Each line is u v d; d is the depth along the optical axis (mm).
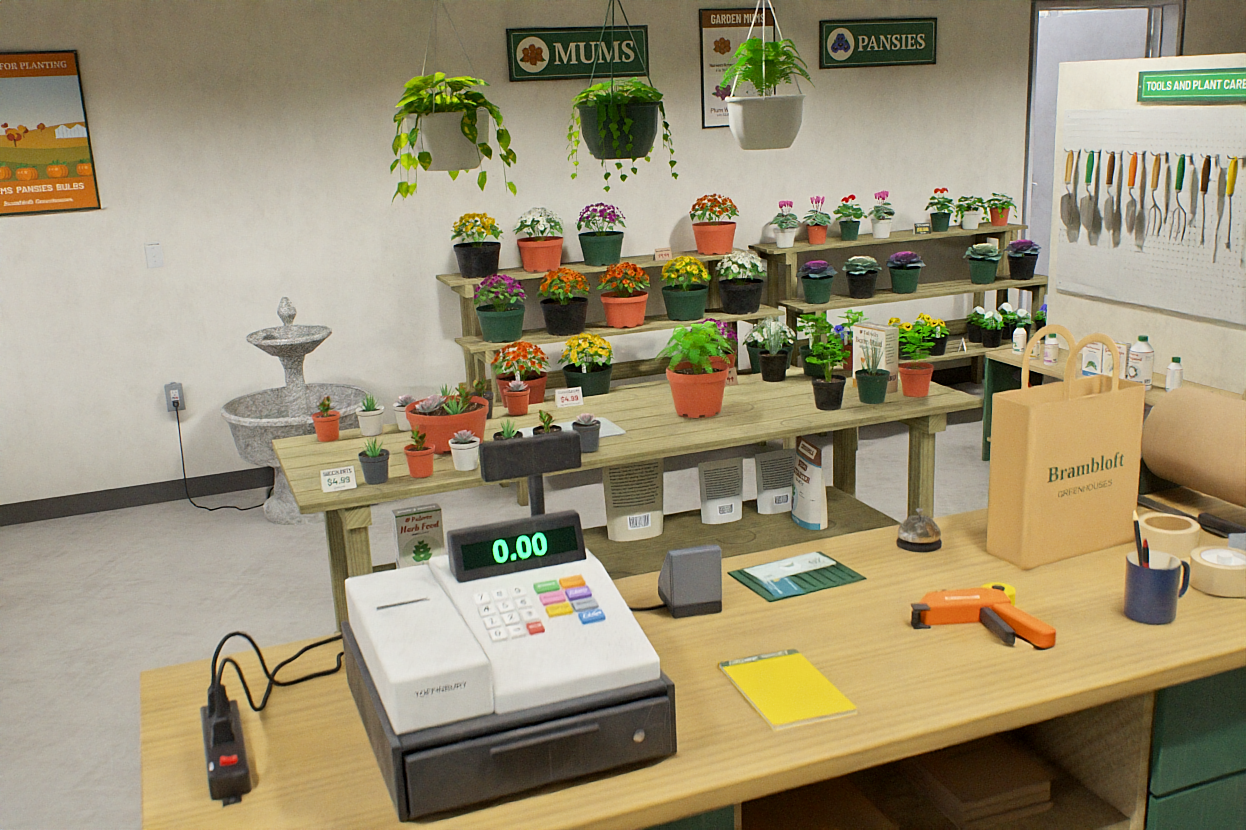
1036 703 1701
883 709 1696
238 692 1830
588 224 5876
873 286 6218
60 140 5167
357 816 1499
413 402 3758
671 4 6028
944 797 1931
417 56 5641
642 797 1512
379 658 1518
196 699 1815
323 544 5045
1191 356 4919
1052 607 1994
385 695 1509
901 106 6635
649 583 2164
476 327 5751
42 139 5141
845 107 6512
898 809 1961
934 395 4056
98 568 4893
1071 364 2086
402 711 1464
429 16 5619
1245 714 1906
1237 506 2408
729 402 4080
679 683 1797
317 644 1971
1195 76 4685
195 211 5444
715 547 2007
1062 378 5151
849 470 4543
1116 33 7566
